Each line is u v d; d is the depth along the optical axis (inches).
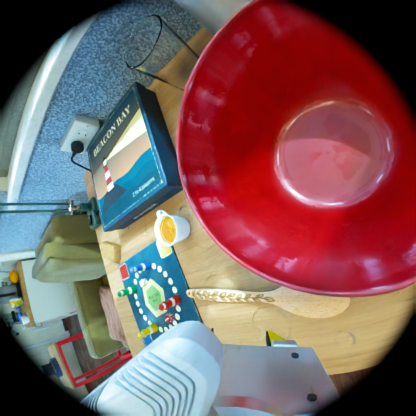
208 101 9.24
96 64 15.56
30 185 26.54
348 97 9.25
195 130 9.34
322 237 8.74
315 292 5.68
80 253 34.64
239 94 9.81
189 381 2.42
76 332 115.97
